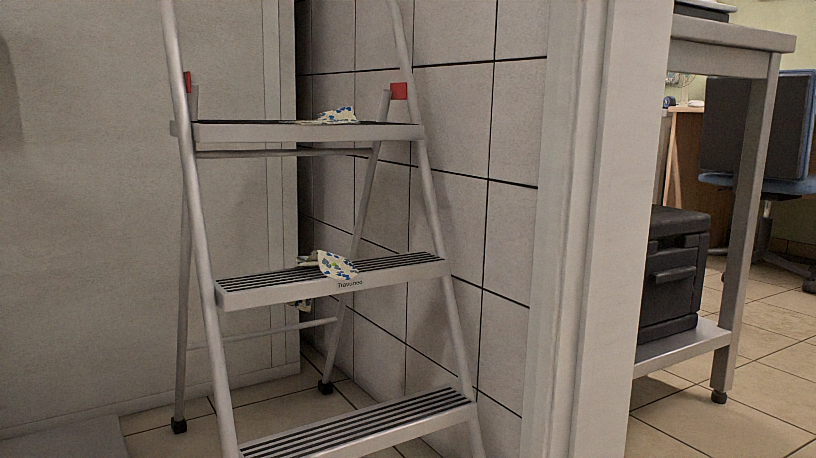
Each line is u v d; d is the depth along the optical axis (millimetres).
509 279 1004
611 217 933
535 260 928
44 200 1203
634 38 884
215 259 1419
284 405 1432
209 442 1269
